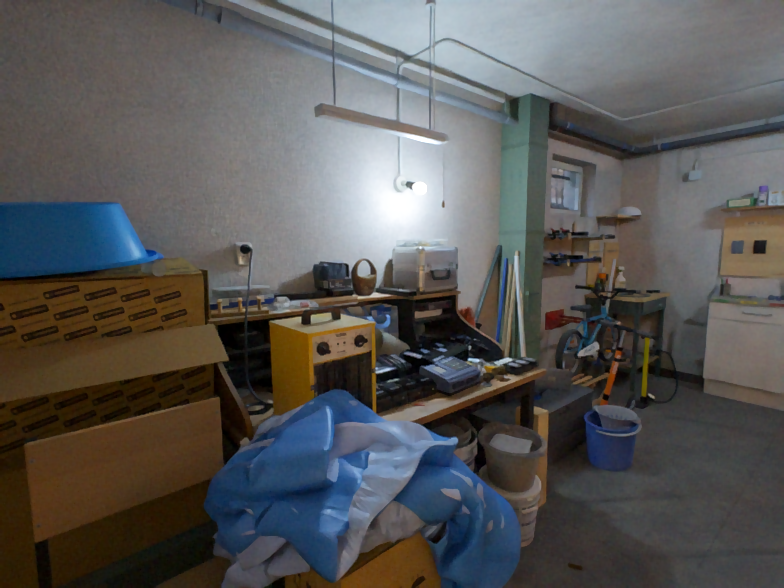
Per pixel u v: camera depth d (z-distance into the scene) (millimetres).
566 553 1739
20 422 1051
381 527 801
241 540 809
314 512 755
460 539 917
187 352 1160
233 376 1564
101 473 952
